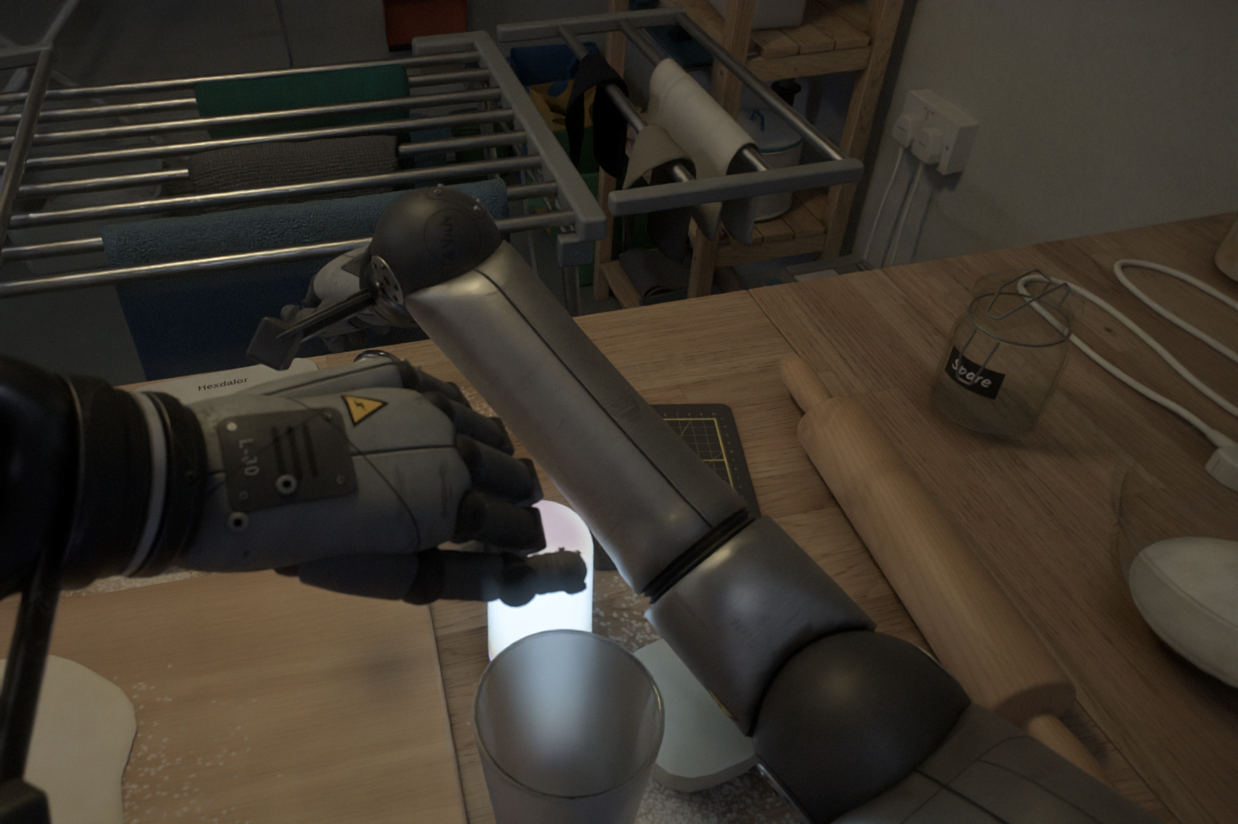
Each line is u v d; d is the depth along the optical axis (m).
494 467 0.356
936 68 1.591
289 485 0.307
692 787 0.557
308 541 0.312
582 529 0.541
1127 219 1.279
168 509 0.285
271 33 2.804
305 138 1.183
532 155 1.130
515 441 0.792
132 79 2.792
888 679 0.402
